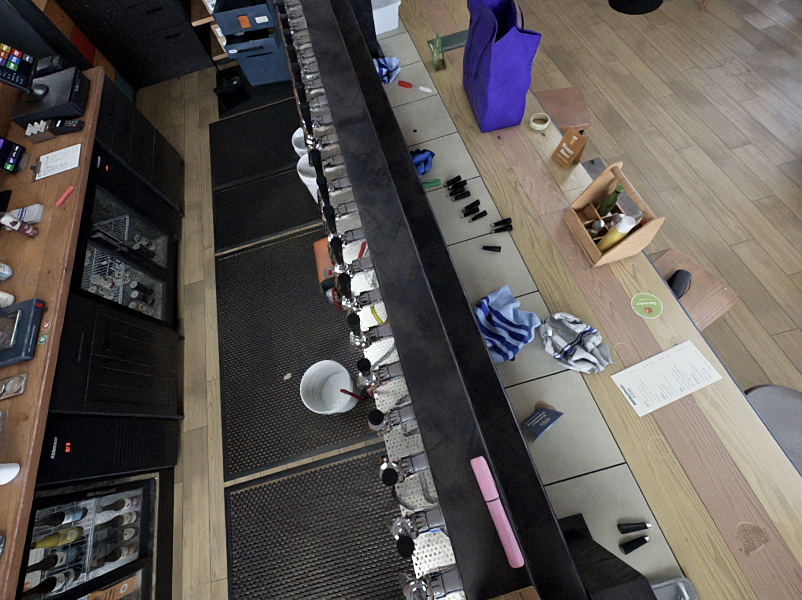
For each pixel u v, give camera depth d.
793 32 2.883
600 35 3.192
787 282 2.081
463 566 0.449
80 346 1.625
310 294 2.481
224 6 3.139
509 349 1.080
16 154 2.051
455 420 0.522
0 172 2.069
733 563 0.834
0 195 1.975
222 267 2.699
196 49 3.601
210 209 2.969
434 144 1.518
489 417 0.740
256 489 2.001
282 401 2.191
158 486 1.946
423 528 0.497
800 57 2.766
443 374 0.552
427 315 0.597
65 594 1.374
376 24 1.844
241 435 2.139
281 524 1.911
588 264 1.193
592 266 1.186
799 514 0.854
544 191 1.340
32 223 1.834
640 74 2.927
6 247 1.802
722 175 2.433
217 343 2.434
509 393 1.057
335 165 0.829
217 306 2.552
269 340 2.377
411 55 1.792
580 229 1.192
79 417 1.587
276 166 3.058
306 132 0.908
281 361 2.302
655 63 2.955
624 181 1.027
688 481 0.910
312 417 2.124
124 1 3.129
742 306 2.059
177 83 3.805
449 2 1.936
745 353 1.955
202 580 1.864
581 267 1.192
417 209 0.990
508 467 0.698
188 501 2.035
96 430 1.648
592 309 1.128
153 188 2.635
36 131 2.112
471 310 0.845
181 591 1.857
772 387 1.219
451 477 0.492
